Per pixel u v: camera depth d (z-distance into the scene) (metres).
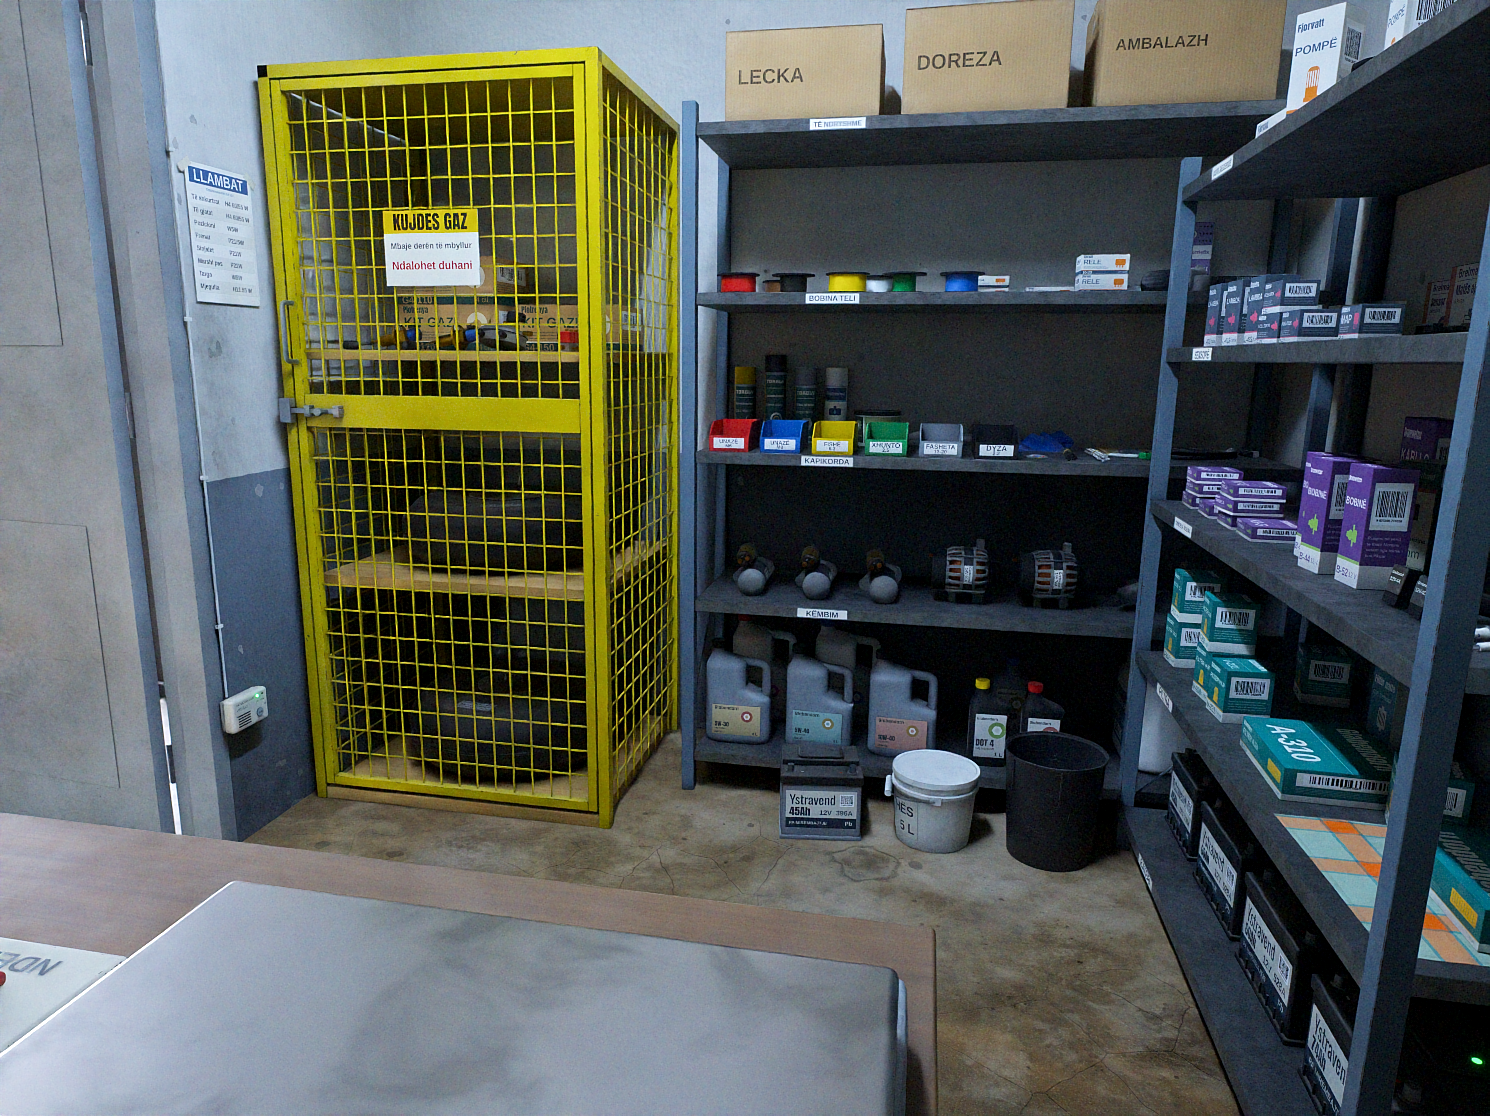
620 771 2.729
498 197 2.929
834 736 2.649
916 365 2.779
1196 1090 1.600
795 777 2.389
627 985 0.330
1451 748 0.987
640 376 2.950
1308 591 1.326
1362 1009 1.081
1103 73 2.200
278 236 2.323
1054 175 2.607
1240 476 2.024
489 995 0.324
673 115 2.777
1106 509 2.752
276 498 2.444
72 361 2.097
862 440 2.704
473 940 0.354
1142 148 2.433
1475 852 1.231
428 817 2.520
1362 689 2.017
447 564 2.533
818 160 2.620
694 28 2.718
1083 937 2.023
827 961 0.344
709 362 2.899
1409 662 1.022
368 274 2.715
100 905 0.542
